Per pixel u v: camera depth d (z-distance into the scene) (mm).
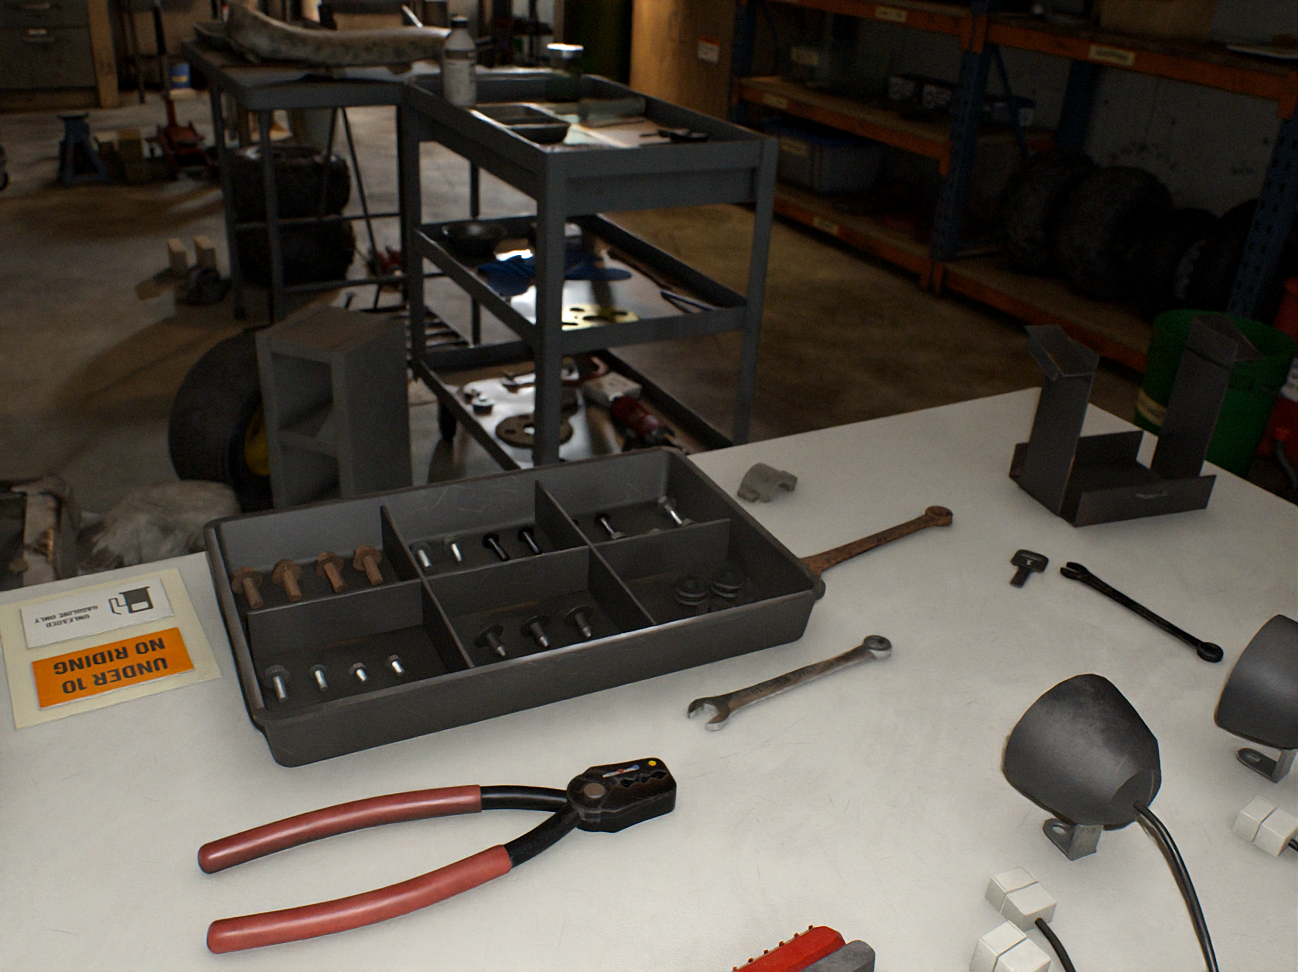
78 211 4096
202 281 3329
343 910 476
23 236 3794
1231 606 753
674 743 601
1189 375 880
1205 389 866
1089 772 501
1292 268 3060
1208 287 2956
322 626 646
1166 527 847
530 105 2119
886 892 518
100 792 543
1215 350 852
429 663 646
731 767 587
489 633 651
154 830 524
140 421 2585
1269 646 571
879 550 793
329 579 702
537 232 1790
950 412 1017
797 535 805
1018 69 3993
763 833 547
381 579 707
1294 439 2688
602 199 1840
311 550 729
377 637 664
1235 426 2404
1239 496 901
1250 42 3150
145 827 525
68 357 2892
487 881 507
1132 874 535
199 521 1836
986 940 471
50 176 4530
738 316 2025
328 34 2426
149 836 520
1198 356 869
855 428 973
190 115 5775
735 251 4091
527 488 783
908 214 4098
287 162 3310
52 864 502
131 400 2683
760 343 3266
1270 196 2684
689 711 618
